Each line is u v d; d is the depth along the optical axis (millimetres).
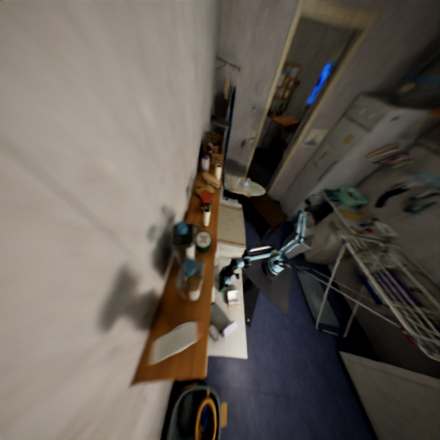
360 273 2061
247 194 1820
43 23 129
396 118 1670
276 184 2941
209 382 1377
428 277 1617
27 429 161
